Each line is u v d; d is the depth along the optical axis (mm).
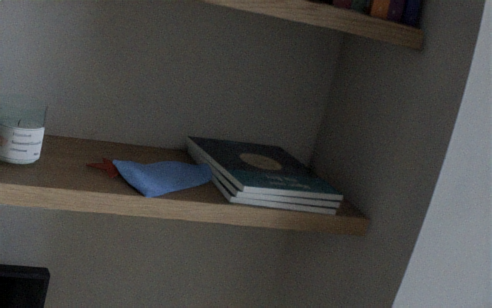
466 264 1139
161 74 1317
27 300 1276
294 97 1371
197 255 1473
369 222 1228
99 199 1124
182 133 1367
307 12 1055
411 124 1134
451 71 1039
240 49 1319
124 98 1325
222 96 1349
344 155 1317
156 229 1436
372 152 1234
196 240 1459
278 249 1497
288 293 1460
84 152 1273
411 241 1113
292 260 1459
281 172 1247
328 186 1224
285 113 1381
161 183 1184
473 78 1002
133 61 1301
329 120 1372
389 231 1171
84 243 1425
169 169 1259
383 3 1079
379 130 1218
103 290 1472
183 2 1271
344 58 1332
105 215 1409
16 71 1279
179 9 1275
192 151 1334
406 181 1138
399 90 1168
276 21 1307
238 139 1388
